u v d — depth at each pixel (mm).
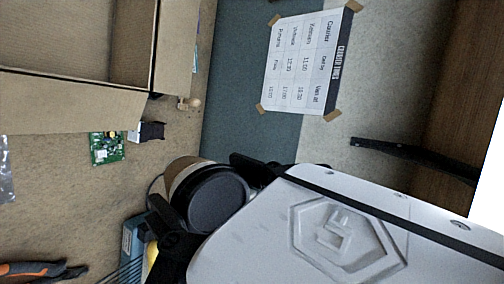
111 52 366
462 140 212
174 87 360
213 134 609
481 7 231
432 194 254
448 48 302
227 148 578
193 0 374
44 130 228
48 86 207
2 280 299
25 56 275
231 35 564
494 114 172
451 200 209
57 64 305
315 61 432
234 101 561
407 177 348
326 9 420
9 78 183
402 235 65
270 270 58
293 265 59
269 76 496
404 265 57
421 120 336
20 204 300
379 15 368
